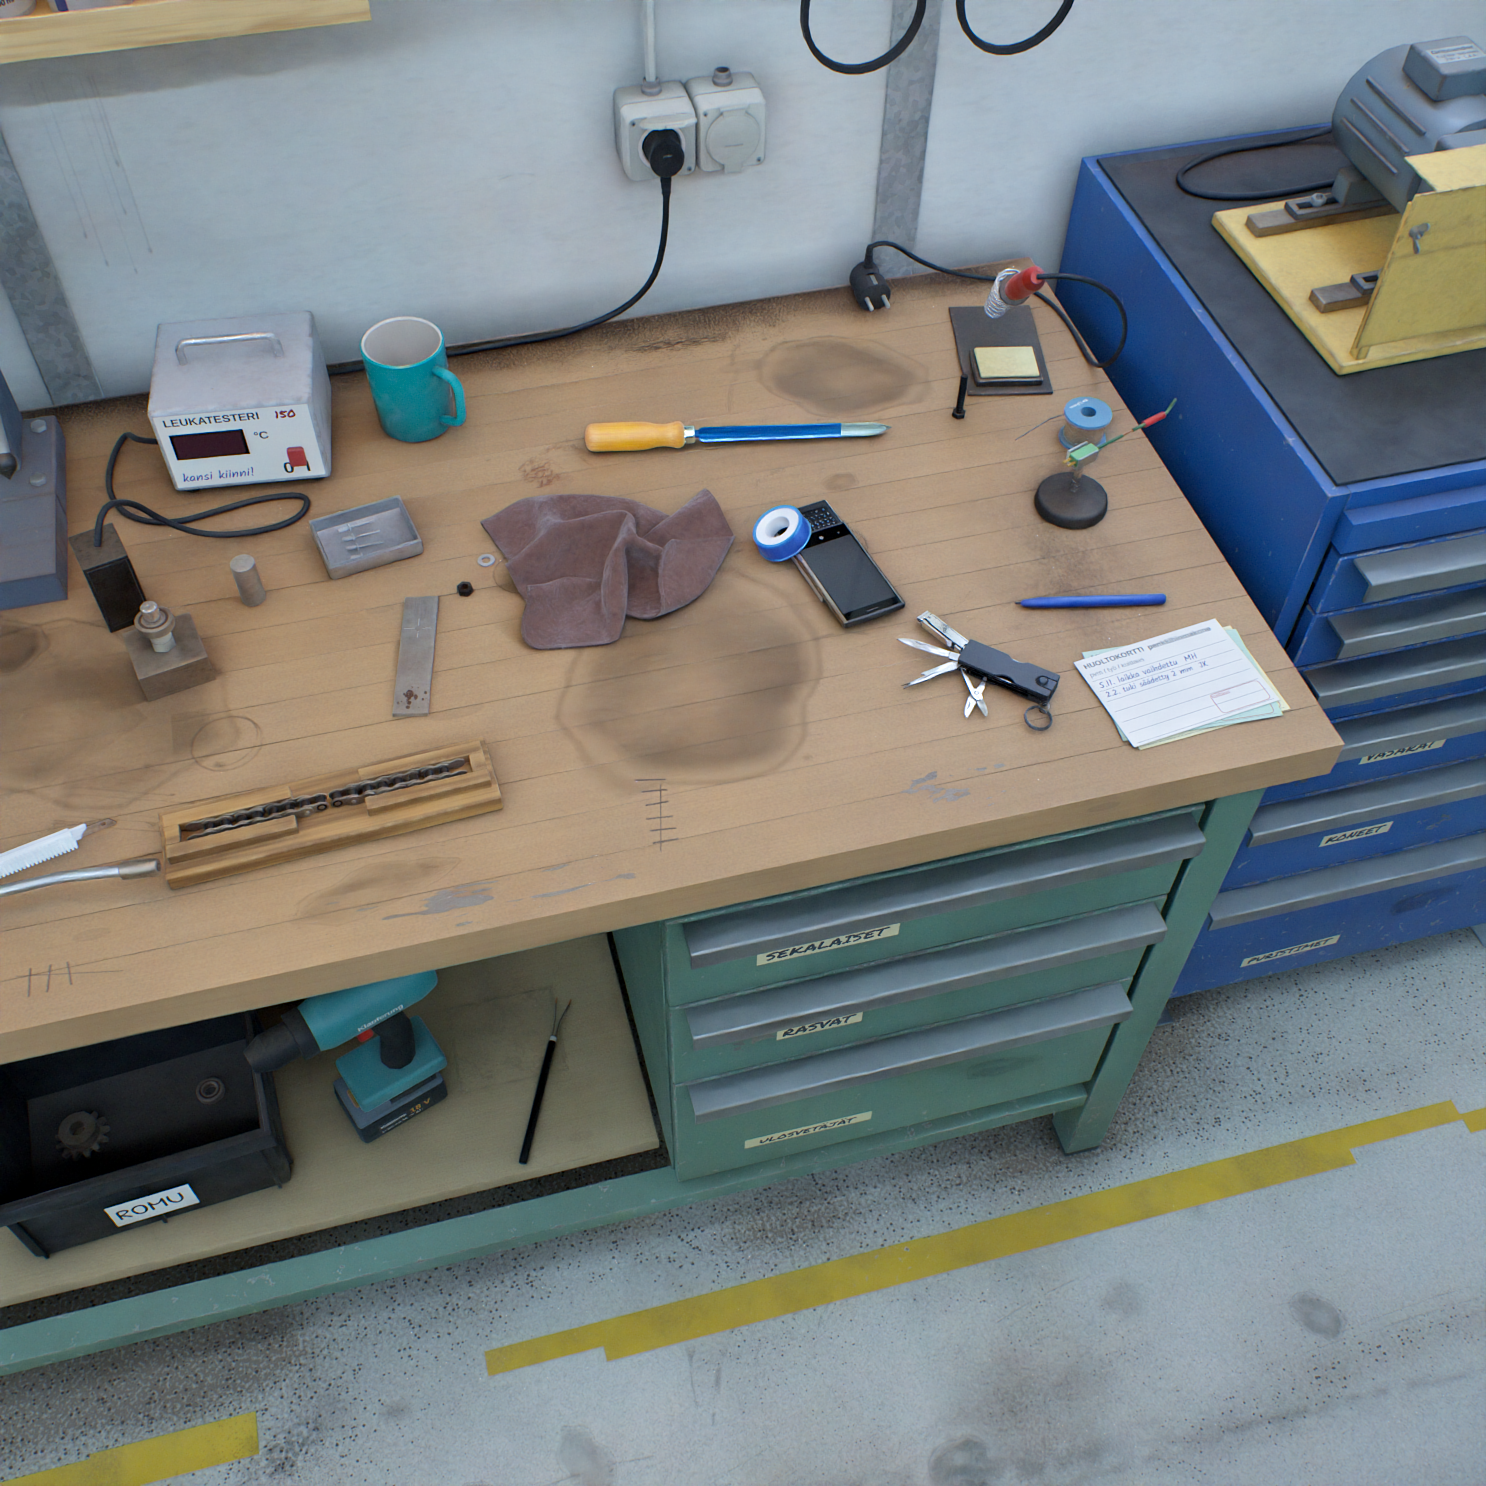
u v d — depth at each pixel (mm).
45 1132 1829
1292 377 1446
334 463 1540
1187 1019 2167
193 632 1359
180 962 1191
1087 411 1556
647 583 1429
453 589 1436
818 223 1674
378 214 1534
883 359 1649
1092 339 1742
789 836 1269
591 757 1317
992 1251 1962
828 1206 1996
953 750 1326
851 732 1337
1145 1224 1986
